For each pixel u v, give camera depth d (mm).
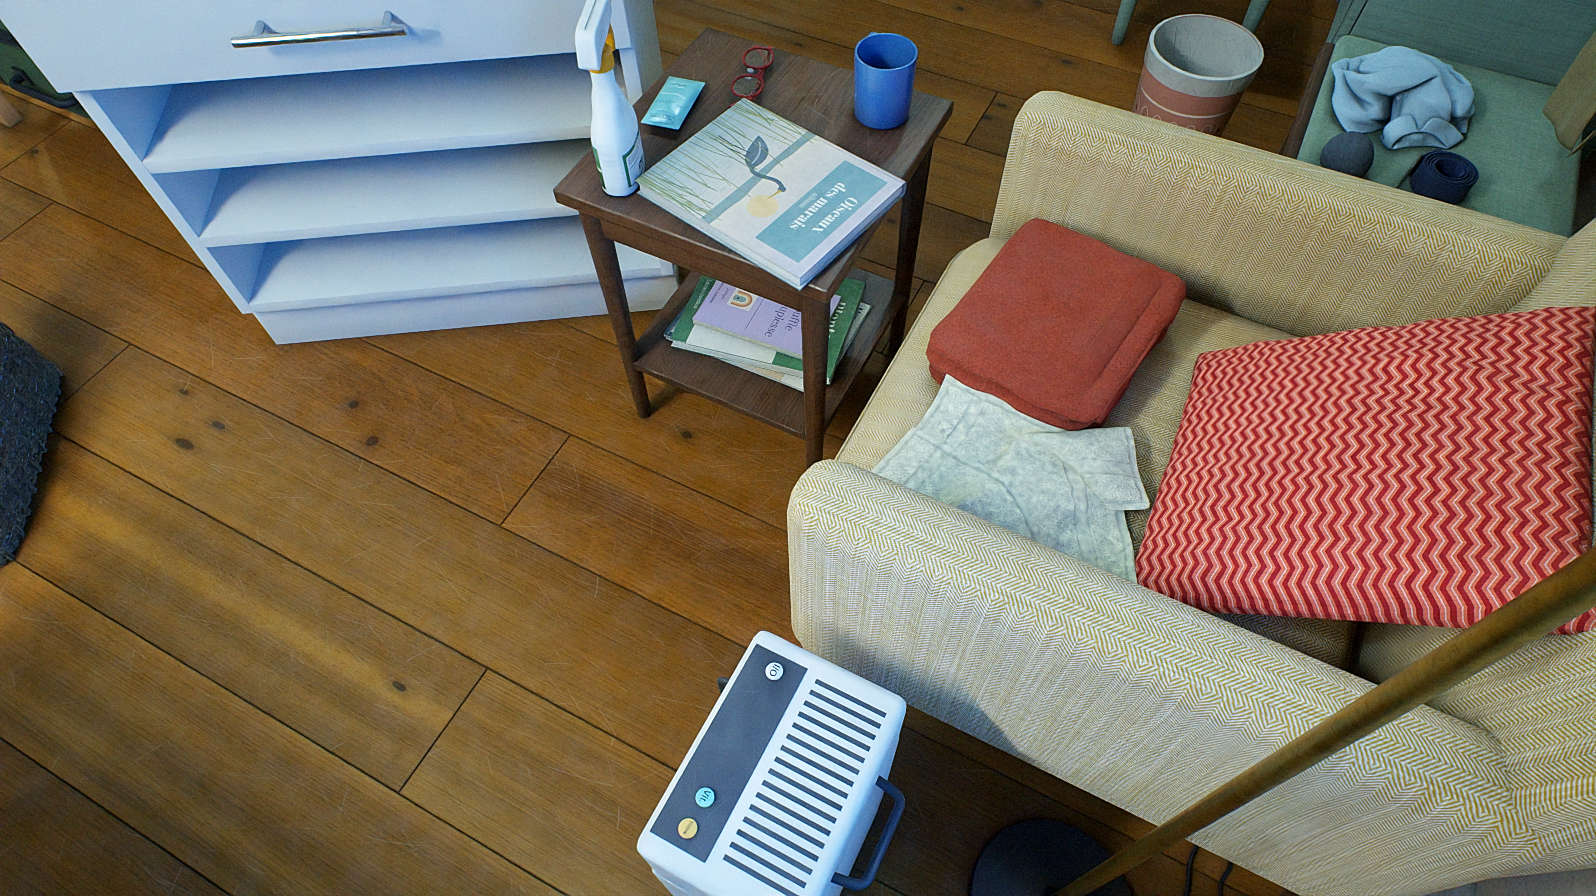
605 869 1239
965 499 995
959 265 1248
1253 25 2058
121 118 1319
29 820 1284
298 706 1366
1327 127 1317
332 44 1211
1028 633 811
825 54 2201
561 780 1303
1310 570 829
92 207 1951
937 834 1257
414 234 1700
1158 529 962
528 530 1519
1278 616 956
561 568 1481
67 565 1496
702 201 1149
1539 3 1387
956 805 1277
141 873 1245
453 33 1216
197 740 1341
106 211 1944
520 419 1640
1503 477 775
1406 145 1288
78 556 1505
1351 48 1416
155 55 1197
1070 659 807
